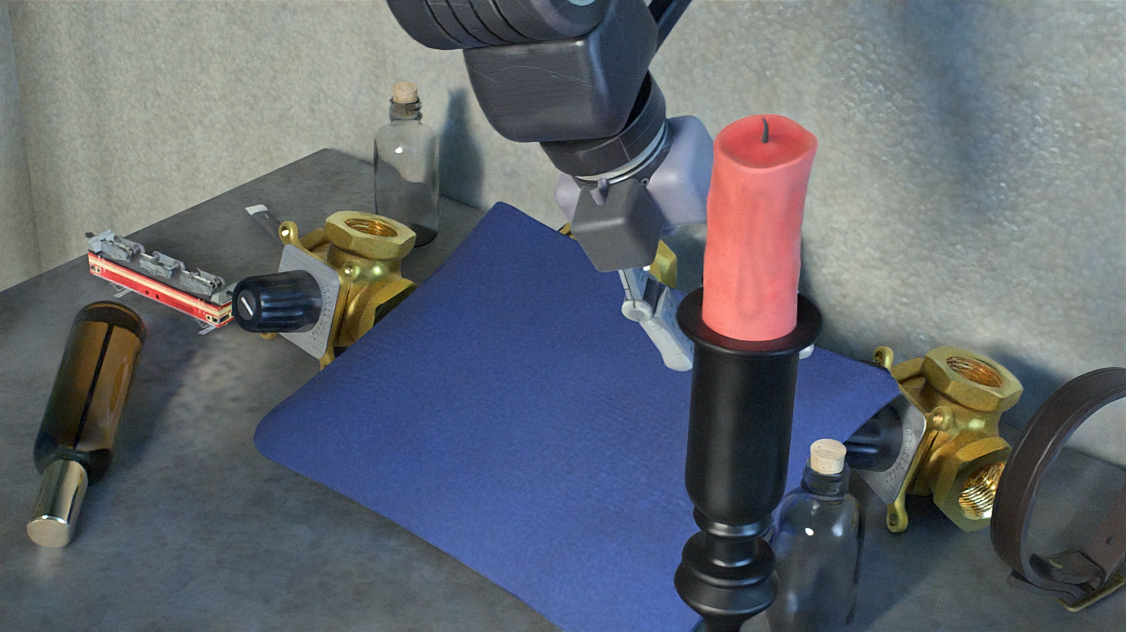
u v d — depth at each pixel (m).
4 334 1.056
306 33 1.271
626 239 0.645
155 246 1.150
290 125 1.319
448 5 0.587
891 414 0.917
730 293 0.594
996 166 0.970
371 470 0.908
